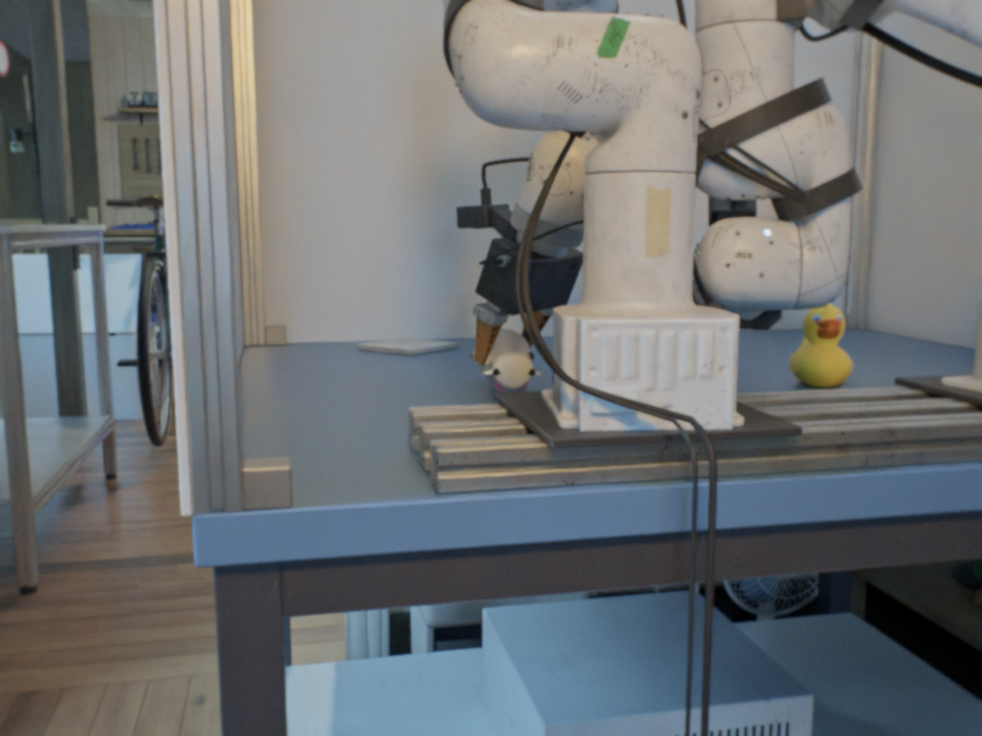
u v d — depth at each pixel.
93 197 8.353
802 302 0.793
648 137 0.657
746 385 1.046
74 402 4.058
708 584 0.599
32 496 2.353
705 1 0.766
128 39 6.038
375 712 1.308
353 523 0.604
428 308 1.460
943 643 2.059
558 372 0.650
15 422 2.271
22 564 2.328
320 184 1.399
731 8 0.751
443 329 1.470
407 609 1.939
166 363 3.906
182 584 2.403
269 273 1.403
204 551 0.587
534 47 0.639
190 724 1.731
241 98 1.331
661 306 0.675
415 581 0.629
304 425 0.842
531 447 0.634
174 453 3.776
